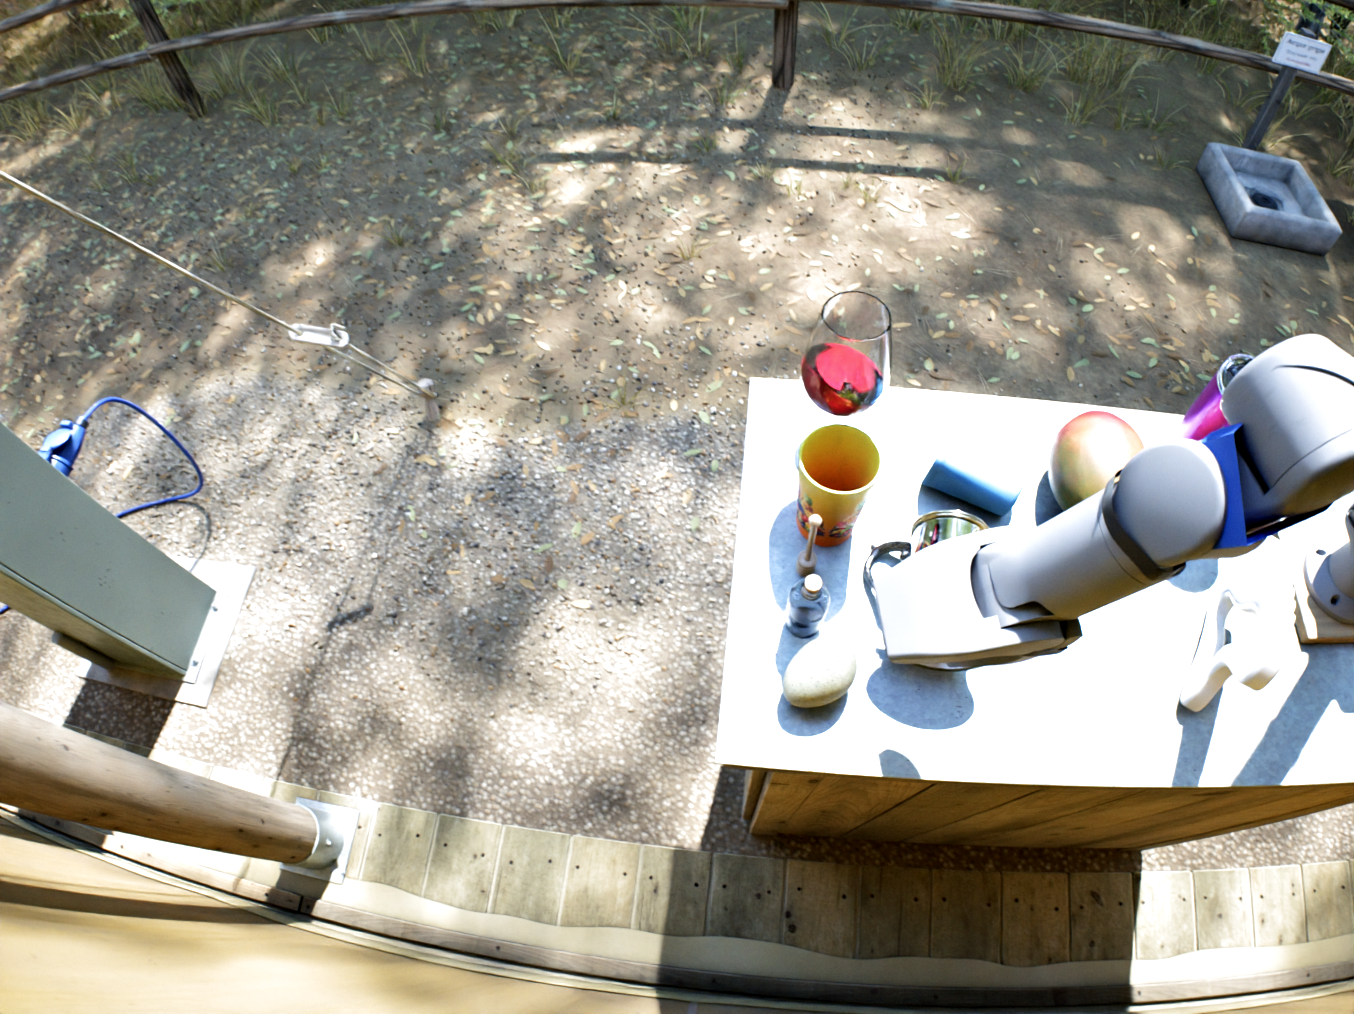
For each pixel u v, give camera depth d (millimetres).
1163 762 639
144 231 2403
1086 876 1242
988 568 472
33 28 4143
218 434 1863
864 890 1261
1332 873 1181
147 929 755
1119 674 687
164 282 2231
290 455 1809
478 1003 850
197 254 2288
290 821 1157
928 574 490
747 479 822
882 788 723
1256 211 2034
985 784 651
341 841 1314
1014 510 788
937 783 663
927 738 668
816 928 1231
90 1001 418
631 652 1513
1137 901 1208
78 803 704
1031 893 1236
